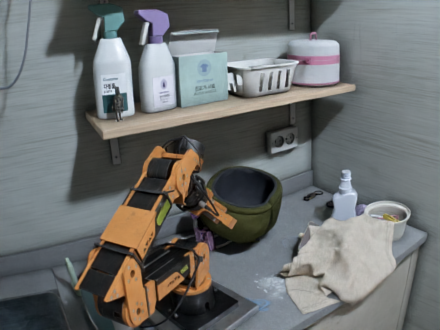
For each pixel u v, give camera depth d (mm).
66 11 779
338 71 1166
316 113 1349
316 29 1294
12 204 719
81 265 825
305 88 1109
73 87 819
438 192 997
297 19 1268
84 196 862
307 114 1357
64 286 722
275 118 1263
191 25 1018
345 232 901
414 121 1040
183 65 868
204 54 905
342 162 1280
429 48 973
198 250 682
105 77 753
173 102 867
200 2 1026
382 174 1151
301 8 1273
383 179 1150
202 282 692
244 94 977
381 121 1132
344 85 1152
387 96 1104
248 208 936
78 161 845
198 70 899
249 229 918
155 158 627
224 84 960
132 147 947
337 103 1265
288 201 1281
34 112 754
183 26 1003
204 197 721
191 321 647
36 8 724
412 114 1043
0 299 592
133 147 949
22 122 733
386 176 1140
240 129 1176
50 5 748
